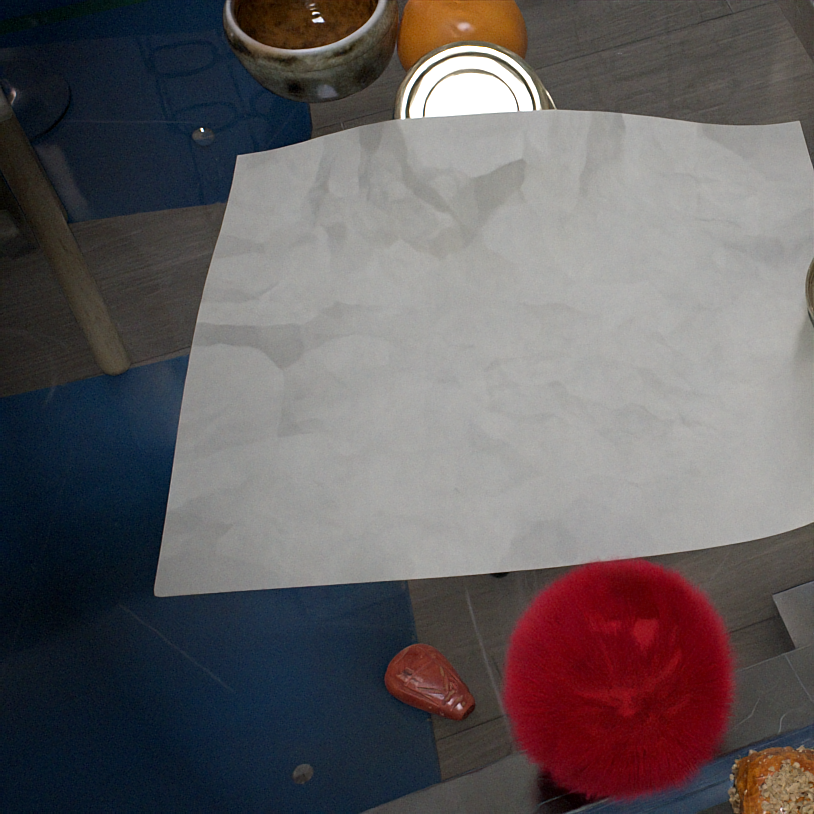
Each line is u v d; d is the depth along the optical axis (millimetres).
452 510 695
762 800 582
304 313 758
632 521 690
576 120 767
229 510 698
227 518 696
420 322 753
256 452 715
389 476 706
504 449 712
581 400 726
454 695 636
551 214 764
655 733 581
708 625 601
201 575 681
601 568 607
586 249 770
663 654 582
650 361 737
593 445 712
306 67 784
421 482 703
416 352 743
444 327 751
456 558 682
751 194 793
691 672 587
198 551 687
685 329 747
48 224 692
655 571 612
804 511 684
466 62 760
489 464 708
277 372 739
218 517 697
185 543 690
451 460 709
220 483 706
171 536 692
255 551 687
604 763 584
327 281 766
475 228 758
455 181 752
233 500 701
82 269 708
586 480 702
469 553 683
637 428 716
